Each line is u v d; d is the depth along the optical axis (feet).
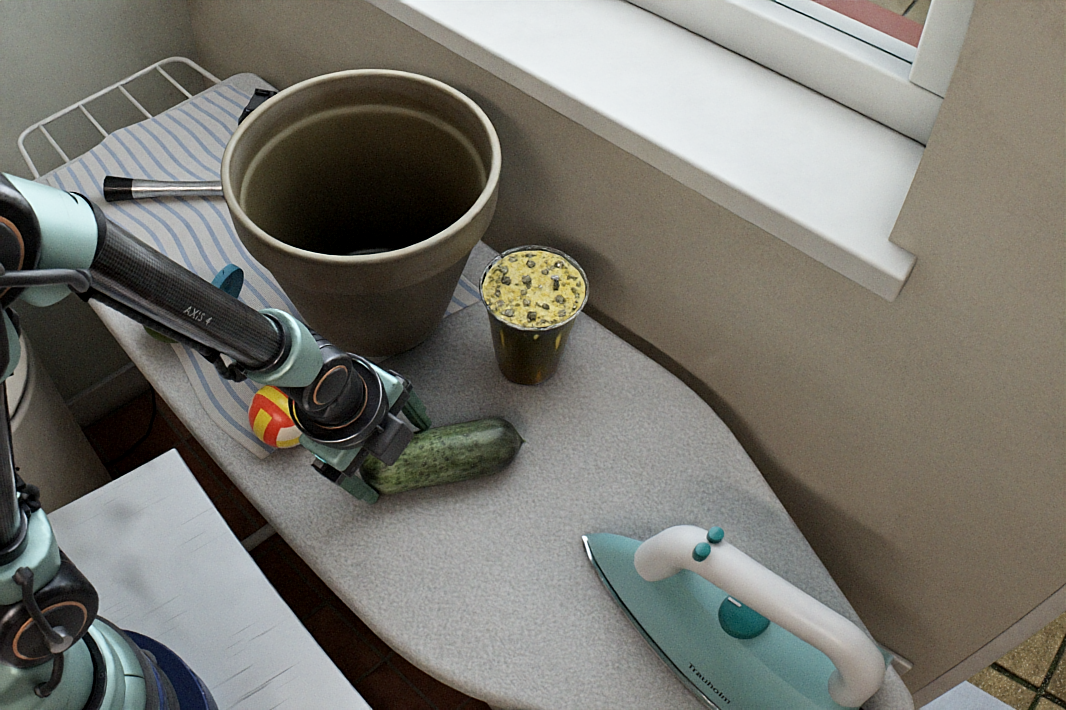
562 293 2.477
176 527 2.316
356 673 4.061
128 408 5.645
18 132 4.423
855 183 2.207
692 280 2.663
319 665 1.950
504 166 3.202
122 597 2.106
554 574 2.088
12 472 1.174
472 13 3.003
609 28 2.890
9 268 0.996
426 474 2.272
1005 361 1.830
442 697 3.915
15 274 0.970
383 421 1.955
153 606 2.088
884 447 2.252
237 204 2.419
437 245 2.283
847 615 1.840
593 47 2.807
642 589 1.888
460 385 2.658
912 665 2.411
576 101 2.610
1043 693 3.184
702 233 2.551
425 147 2.925
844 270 2.051
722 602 1.745
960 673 2.240
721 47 2.772
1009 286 1.768
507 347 2.514
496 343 2.567
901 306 2.053
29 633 1.178
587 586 2.046
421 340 2.768
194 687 1.770
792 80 2.606
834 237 2.057
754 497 2.213
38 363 3.846
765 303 2.449
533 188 3.120
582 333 2.798
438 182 2.924
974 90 1.704
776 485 2.705
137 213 3.352
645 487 2.293
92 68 4.616
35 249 1.032
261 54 4.405
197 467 5.261
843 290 2.196
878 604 2.485
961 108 1.744
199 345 1.513
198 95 3.975
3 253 0.982
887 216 2.093
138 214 3.347
